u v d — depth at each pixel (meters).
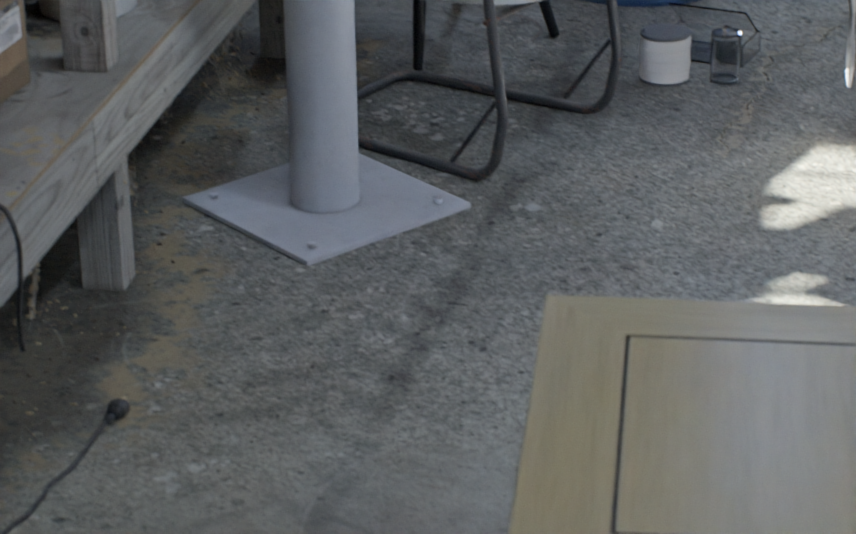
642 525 2.768
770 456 2.917
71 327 4.349
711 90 5.474
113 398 4.080
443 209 4.808
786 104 5.378
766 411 3.028
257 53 5.783
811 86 5.487
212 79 5.611
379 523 3.668
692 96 5.439
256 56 5.762
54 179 3.933
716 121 5.284
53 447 3.919
